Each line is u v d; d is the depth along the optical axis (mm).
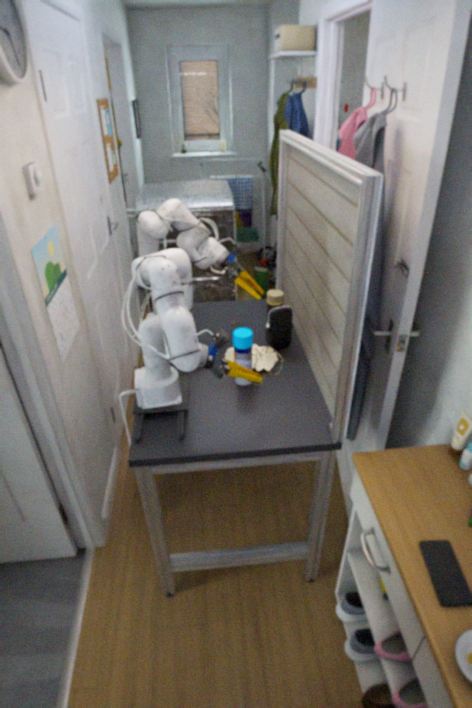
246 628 1552
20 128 1253
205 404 1436
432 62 975
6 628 1551
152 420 1374
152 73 3950
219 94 4232
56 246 1526
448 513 1028
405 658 1115
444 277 1296
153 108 4110
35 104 1381
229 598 1650
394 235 1305
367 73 1592
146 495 1341
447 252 1268
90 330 1874
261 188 4612
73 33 1870
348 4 1825
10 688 1380
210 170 4467
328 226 1263
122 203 2908
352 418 1764
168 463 1250
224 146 4375
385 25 1340
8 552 1741
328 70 2317
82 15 1982
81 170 1924
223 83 4183
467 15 849
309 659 1456
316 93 2424
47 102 1501
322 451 1282
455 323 1254
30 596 1658
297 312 1781
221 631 1545
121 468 2234
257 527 1920
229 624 1566
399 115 1246
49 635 1533
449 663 750
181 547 1843
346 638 1511
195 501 2049
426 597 858
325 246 1310
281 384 1520
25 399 1401
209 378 1560
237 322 1911
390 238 1347
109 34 2672
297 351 1699
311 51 2357
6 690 1374
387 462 1175
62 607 1623
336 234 1194
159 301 1125
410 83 1137
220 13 3743
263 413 1391
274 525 1927
